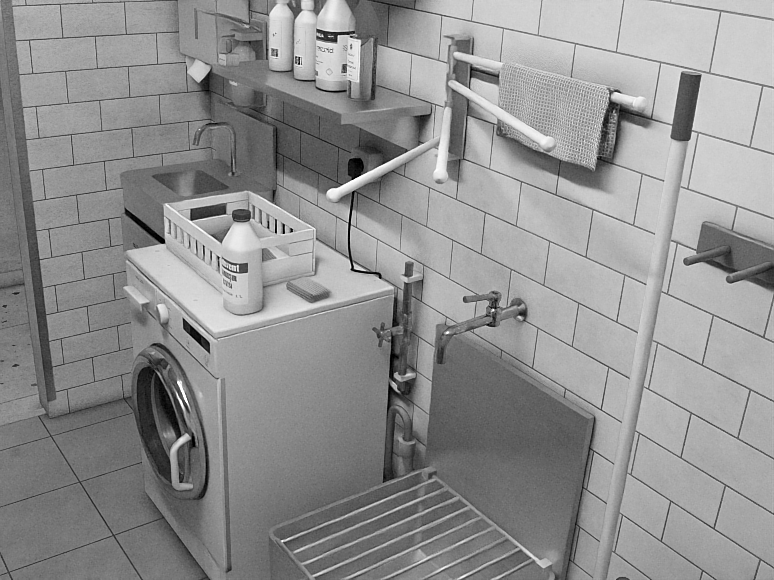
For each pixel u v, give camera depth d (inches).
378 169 65.61
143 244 107.07
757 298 56.87
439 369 85.95
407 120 80.86
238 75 88.21
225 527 86.81
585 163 64.14
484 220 77.39
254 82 85.77
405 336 87.85
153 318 90.64
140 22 108.58
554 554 77.43
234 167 111.45
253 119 107.56
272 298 84.62
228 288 80.19
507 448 79.83
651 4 58.84
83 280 116.56
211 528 89.43
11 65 101.34
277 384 84.13
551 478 75.73
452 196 80.31
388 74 84.40
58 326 116.78
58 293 115.11
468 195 78.46
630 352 66.74
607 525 57.76
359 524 81.86
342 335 86.79
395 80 83.70
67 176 110.20
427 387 89.78
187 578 94.40
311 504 92.86
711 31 55.60
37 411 122.22
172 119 115.82
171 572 95.09
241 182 109.55
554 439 74.42
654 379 65.34
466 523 82.77
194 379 84.49
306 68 85.86
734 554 62.42
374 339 89.56
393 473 98.68
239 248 78.13
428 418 90.78
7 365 133.46
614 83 62.78
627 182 63.68
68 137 108.48
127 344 124.00
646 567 69.80
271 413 85.00
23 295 156.17
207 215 103.27
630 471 69.18
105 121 110.55
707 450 62.62
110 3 105.55
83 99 107.88
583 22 63.91
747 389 58.87
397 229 88.43
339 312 85.47
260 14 102.11
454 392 84.71
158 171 112.05
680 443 64.51
